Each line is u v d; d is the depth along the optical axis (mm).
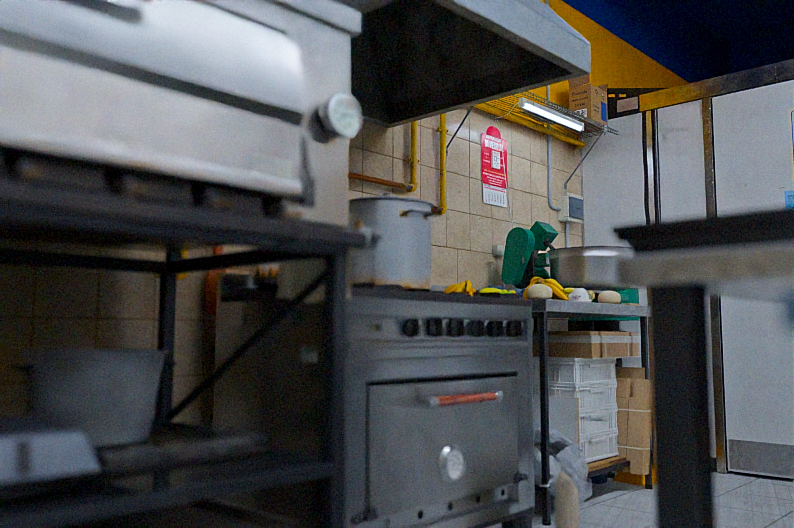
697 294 1299
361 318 2135
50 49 1246
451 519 2327
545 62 2854
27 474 1262
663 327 1307
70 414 1718
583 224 4706
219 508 1884
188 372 2580
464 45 3076
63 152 1251
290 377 2171
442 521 2298
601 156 4658
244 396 2324
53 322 2252
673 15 6125
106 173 1499
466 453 2394
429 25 3159
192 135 1451
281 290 1932
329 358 1727
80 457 1327
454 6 2161
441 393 2321
